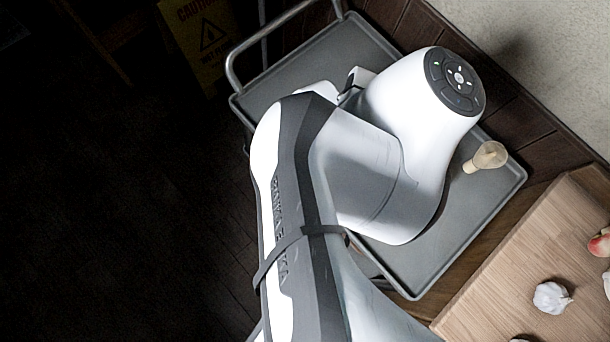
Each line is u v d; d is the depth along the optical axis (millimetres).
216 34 1403
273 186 227
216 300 1370
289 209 198
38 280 1333
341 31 852
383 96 310
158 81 1624
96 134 1522
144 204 1453
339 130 266
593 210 704
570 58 588
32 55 1604
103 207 1435
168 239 1421
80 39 1659
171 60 1662
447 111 269
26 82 1563
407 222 287
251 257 1430
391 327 148
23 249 1360
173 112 1586
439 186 291
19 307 1301
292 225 189
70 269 1355
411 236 298
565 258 669
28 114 1521
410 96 282
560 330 628
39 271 1343
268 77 795
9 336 1271
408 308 805
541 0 564
